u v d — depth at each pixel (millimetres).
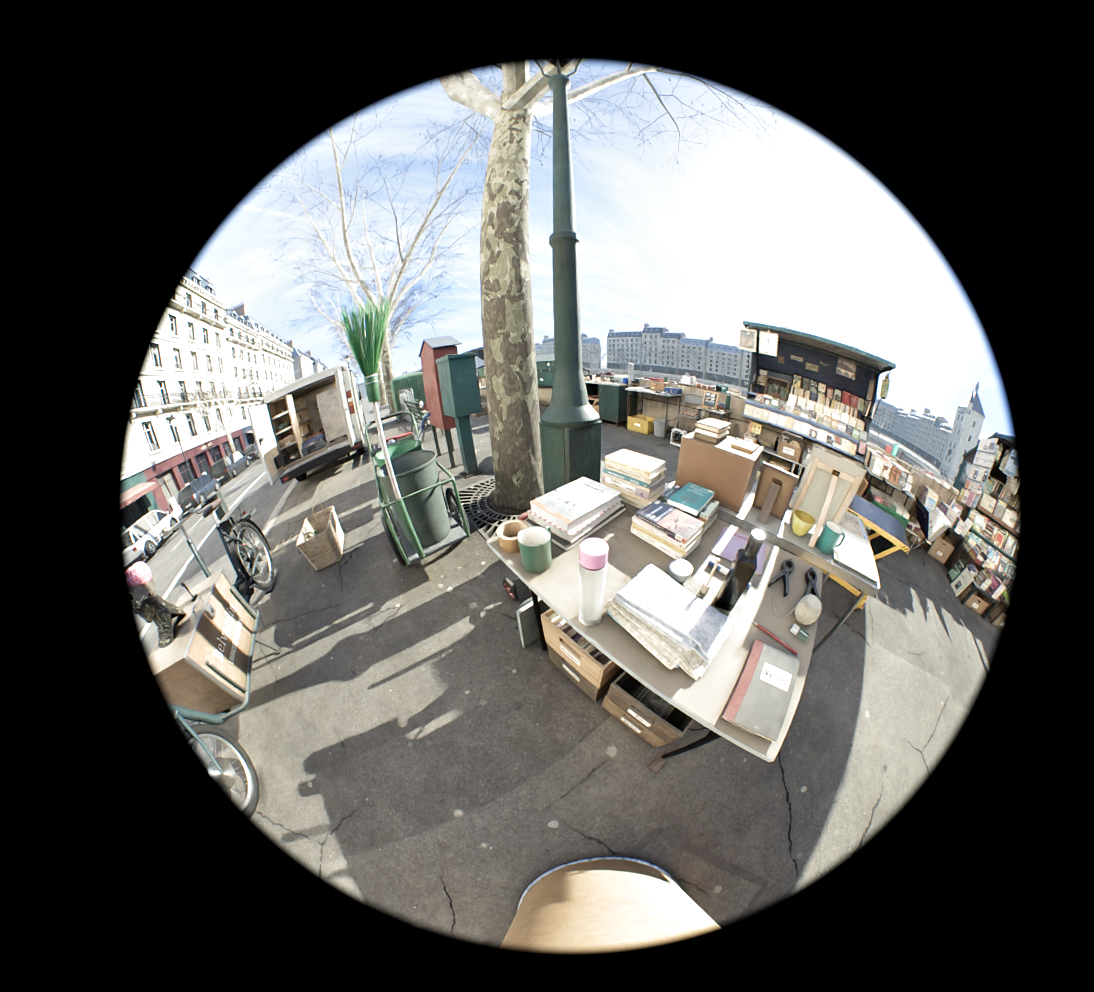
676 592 507
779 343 2316
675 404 4106
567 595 579
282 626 918
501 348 1611
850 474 511
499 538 697
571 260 891
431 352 2389
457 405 2330
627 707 683
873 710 362
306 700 593
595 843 334
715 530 761
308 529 1560
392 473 1095
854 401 1940
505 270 1280
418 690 878
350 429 3010
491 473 2936
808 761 373
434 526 1483
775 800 295
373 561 1636
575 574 636
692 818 364
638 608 487
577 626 506
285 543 1721
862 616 883
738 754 557
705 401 3252
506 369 1700
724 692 337
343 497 2610
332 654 905
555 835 370
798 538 684
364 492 2699
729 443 866
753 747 225
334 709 633
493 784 551
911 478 1115
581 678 872
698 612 456
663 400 4241
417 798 413
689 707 328
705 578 594
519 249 1215
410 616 1256
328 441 3207
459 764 605
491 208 948
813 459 613
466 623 1258
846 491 550
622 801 492
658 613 467
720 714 301
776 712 258
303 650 845
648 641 438
